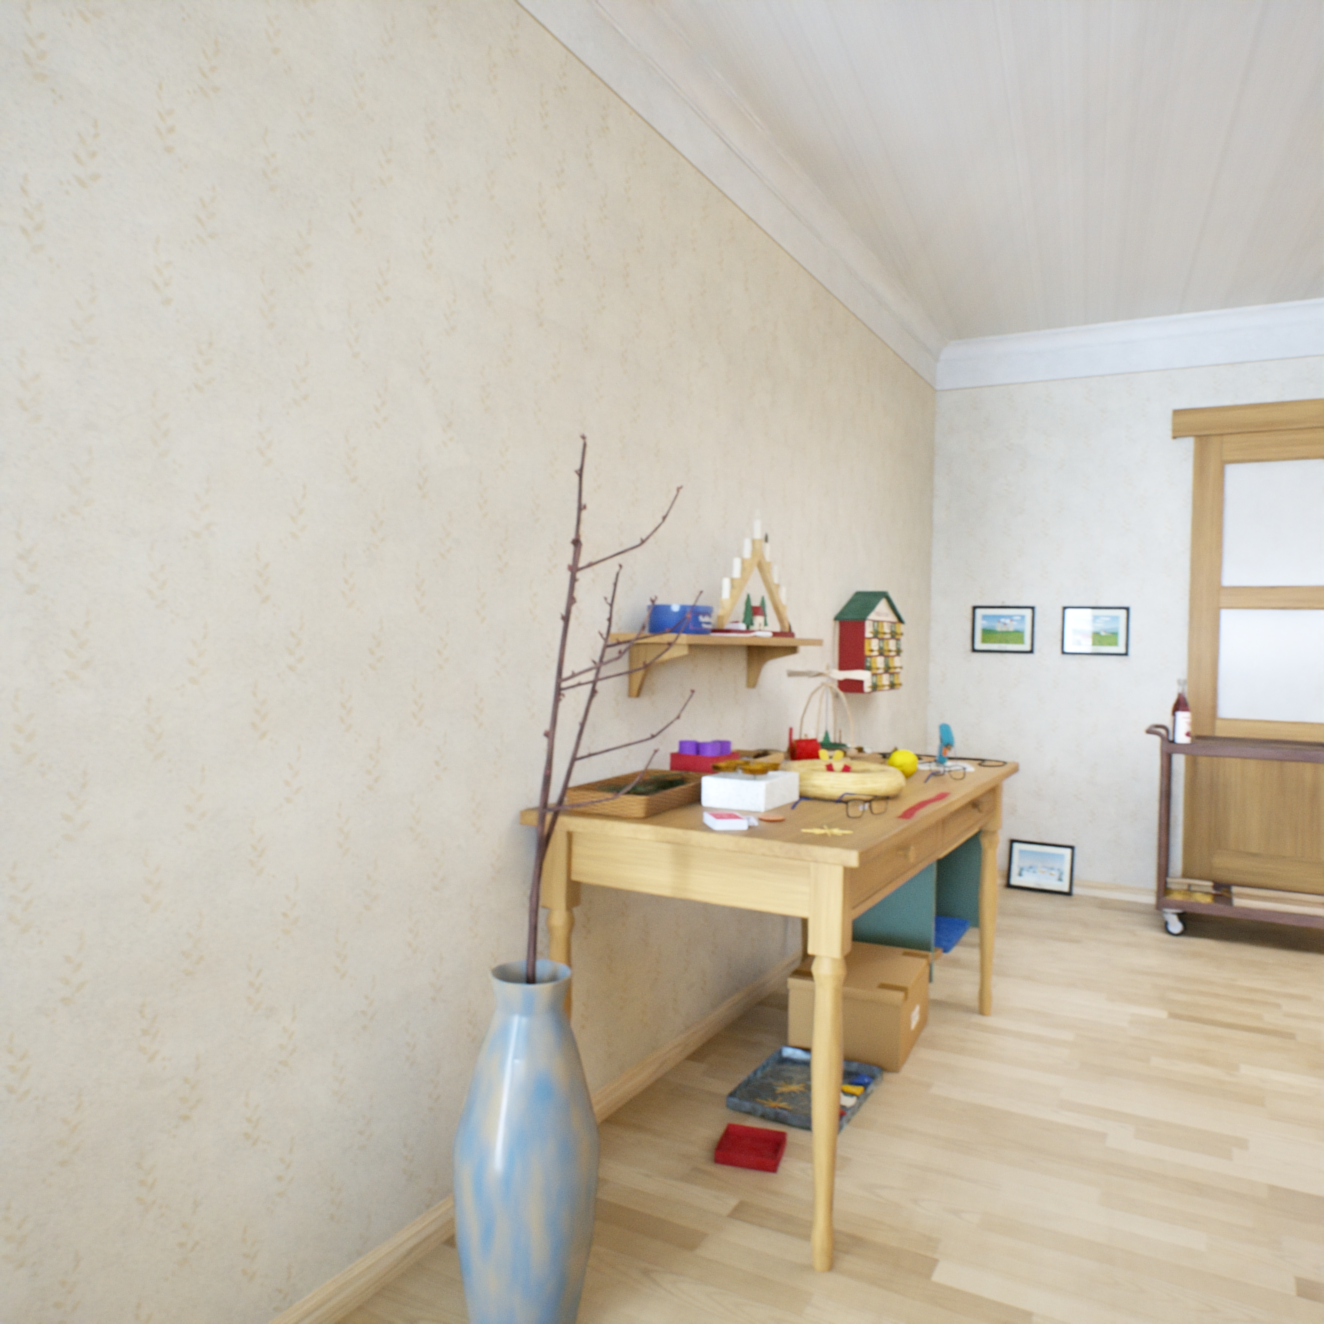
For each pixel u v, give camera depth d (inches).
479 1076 63.24
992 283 161.87
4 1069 47.51
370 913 67.95
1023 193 129.58
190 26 54.59
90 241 50.10
